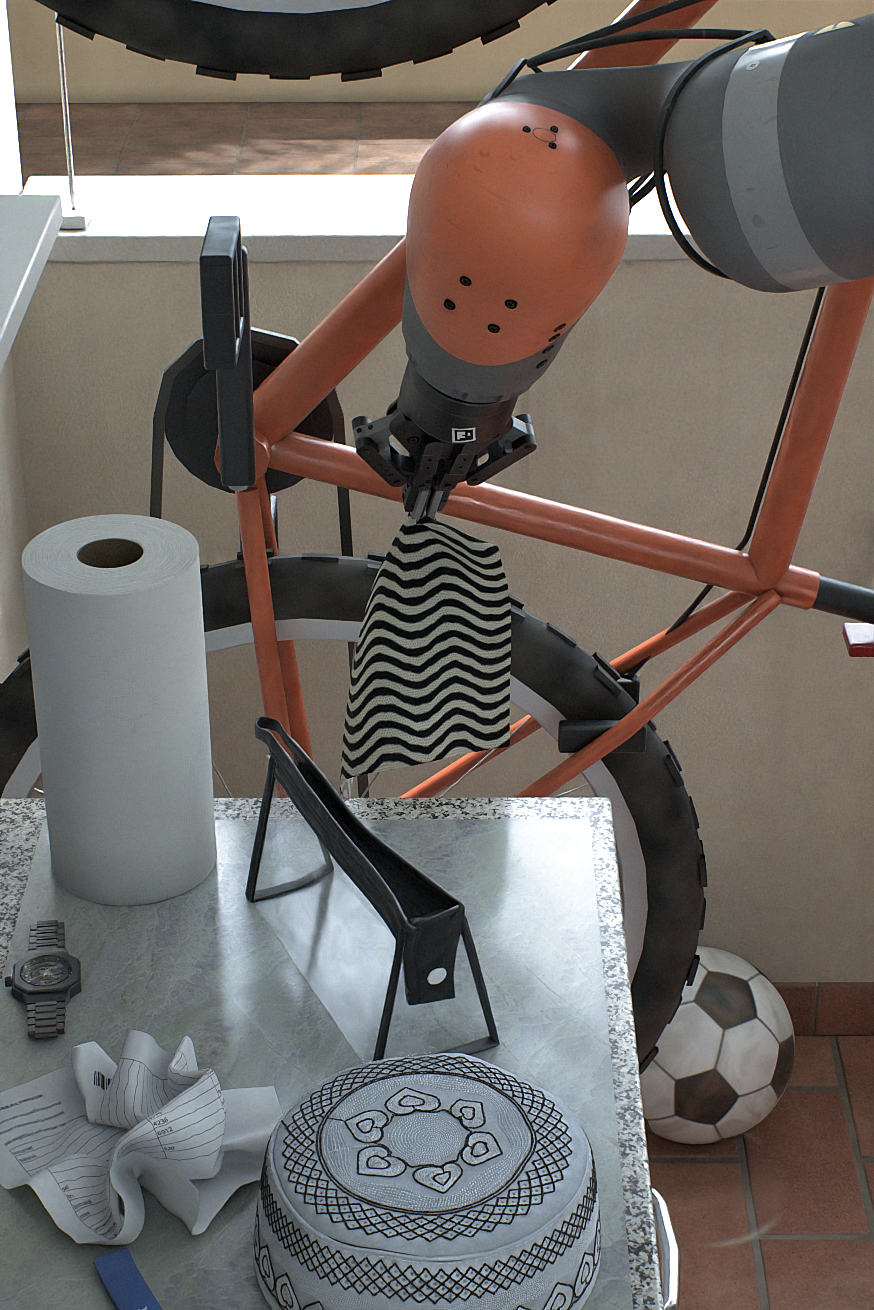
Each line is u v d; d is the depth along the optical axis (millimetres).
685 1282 2579
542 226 1385
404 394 1597
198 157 5876
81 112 6196
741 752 2752
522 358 1493
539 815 1710
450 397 1559
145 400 2548
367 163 5829
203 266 1641
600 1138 1408
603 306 2495
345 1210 1244
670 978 2113
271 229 2465
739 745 2747
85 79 6239
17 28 6177
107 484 2595
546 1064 1467
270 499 1995
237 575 1936
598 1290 1302
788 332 2508
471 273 1415
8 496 2507
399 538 1736
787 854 2818
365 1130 1296
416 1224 1234
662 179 1353
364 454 1631
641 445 2570
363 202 2535
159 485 1961
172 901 1616
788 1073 2707
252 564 1898
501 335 1460
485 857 1659
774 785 2773
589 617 2669
